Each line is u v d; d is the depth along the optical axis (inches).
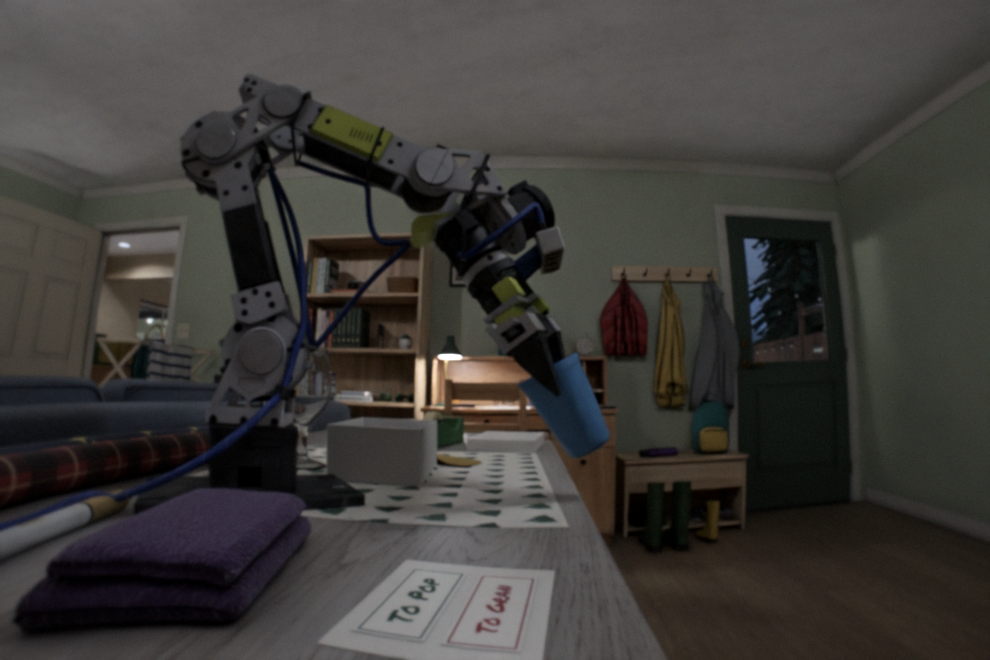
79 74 80.03
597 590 9.78
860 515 96.84
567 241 124.46
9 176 112.68
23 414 17.48
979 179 78.32
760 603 59.93
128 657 6.13
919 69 77.37
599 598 9.34
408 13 72.82
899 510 96.64
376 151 19.10
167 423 25.77
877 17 66.32
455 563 11.57
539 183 127.51
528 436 37.44
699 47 79.17
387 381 119.14
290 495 12.42
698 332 119.20
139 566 7.11
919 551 72.95
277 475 16.08
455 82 93.56
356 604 8.71
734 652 48.02
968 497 80.11
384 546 12.63
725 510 104.48
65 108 90.51
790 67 81.37
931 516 87.74
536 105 102.18
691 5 68.84
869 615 53.36
